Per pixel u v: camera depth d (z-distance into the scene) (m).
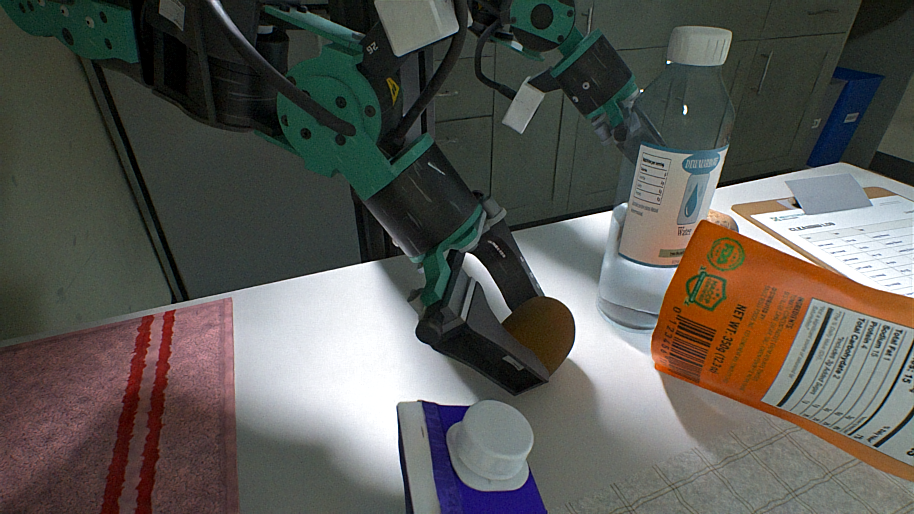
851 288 0.245
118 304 1.036
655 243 0.332
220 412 0.313
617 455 0.290
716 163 0.303
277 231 1.494
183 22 0.261
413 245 0.286
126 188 1.276
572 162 1.816
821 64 2.056
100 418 0.309
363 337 0.378
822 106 2.329
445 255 0.477
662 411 0.317
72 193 0.928
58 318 0.767
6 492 0.267
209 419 0.308
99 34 0.280
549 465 0.285
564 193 1.870
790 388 0.265
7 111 0.753
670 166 0.302
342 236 1.588
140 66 0.288
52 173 0.861
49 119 0.899
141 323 0.387
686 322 0.285
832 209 0.543
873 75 2.434
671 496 0.264
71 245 0.873
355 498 0.268
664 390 0.332
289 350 0.366
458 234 0.281
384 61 0.250
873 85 2.391
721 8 1.707
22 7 0.300
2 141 0.719
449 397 0.328
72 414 0.311
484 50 1.463
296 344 0.372
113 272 1.049
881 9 2.370
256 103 0.290
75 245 0.889
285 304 0.413
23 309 0.676
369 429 0.307
